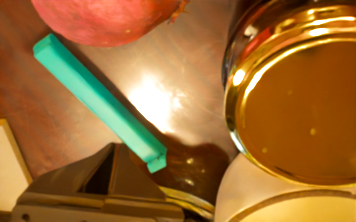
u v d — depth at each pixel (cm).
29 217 17.8
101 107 31.8
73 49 30.7
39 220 17.8
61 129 34.9
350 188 24.9
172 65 30.4
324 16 17.1
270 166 20.9
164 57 30.2
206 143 34.0
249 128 19.9
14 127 35.4
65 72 30.5
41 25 29.9
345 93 18.3
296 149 20.3
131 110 33.0
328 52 17.4
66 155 36.4
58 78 30.9
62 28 22.0
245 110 19.4
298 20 17.3
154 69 30.8
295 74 18.1
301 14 17.5
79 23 21.1
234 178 29.1
